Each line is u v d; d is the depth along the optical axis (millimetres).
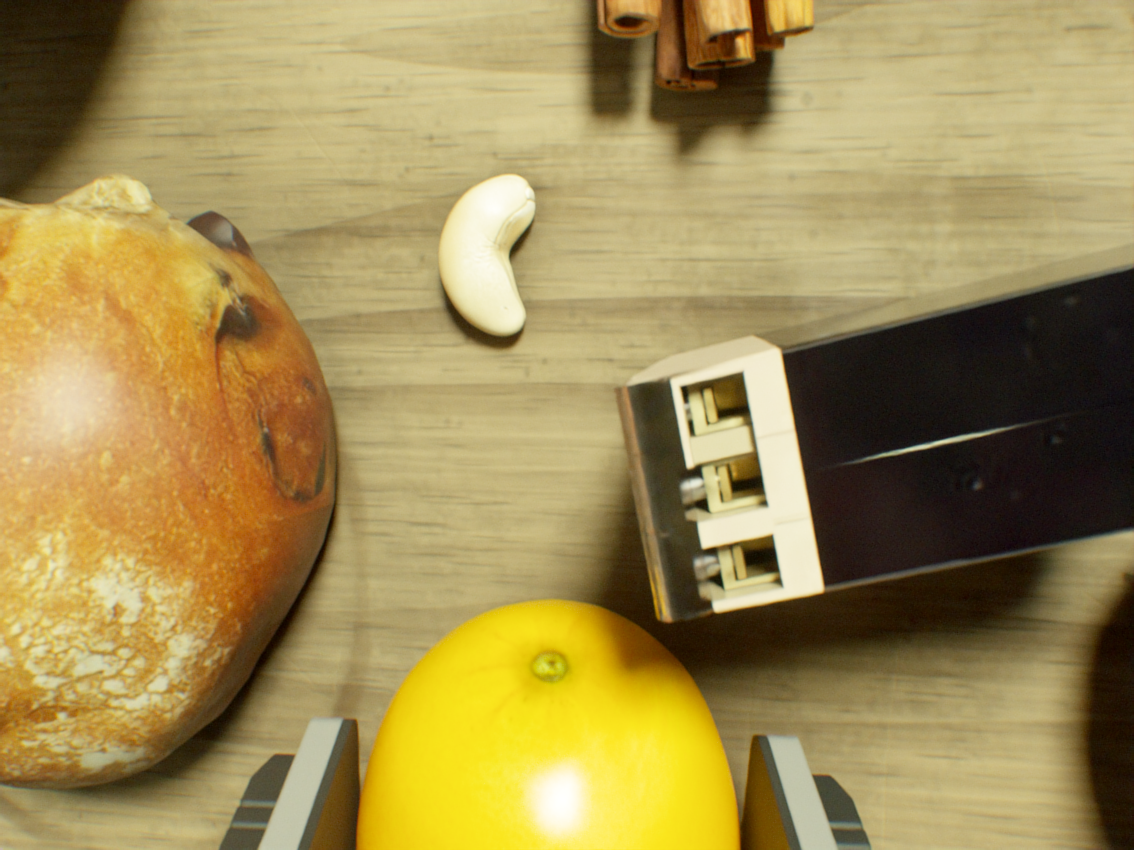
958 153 172
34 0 197
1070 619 176
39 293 149
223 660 167
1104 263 104
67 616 147
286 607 188
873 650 182
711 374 95
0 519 141
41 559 143
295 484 170
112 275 154
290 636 200
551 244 185
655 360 183
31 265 151
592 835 127
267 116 191
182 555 154
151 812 209
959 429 91
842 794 144
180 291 158
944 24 170
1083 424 90
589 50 180
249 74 191
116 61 195
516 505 190
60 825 213
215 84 193
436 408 191
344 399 194
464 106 185
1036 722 178
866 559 94
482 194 176
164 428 150
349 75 188
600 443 187
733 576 99
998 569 177
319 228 192
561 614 151
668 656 154
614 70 180
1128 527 90
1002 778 180
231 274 167
